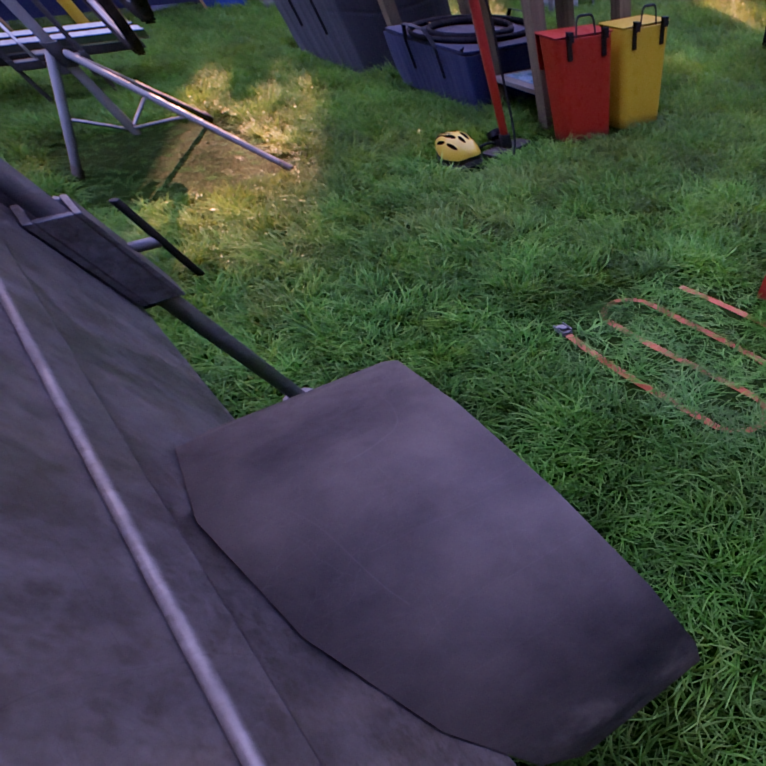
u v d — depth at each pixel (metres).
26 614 0.102
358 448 0.213
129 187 1.514
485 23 1.659
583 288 1.164
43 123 1.771
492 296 1.096
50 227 0.374
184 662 0.125
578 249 1.227
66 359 0.216
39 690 0.091
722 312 1.125
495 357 0.999
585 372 0.978
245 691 0.128
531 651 0.219
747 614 0.672
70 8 2.463
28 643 0.097
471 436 0.225
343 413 0.238
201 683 0.122
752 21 2.733
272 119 1.847
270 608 0.182
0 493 0.125
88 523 0.142
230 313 1.076
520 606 0.215
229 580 0.176
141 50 1.514
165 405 0.281
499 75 1.811
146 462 0.203
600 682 0.258
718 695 0.607
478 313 1.085
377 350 1.022
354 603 0.187
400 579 0.193
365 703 0.178
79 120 1.450
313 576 0.189
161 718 0.106
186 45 2.445
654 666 0.284
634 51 1.587
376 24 2.088
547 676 0.228
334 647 0.184
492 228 1.354
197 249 1.236
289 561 0.190
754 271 1.202
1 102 1.950
